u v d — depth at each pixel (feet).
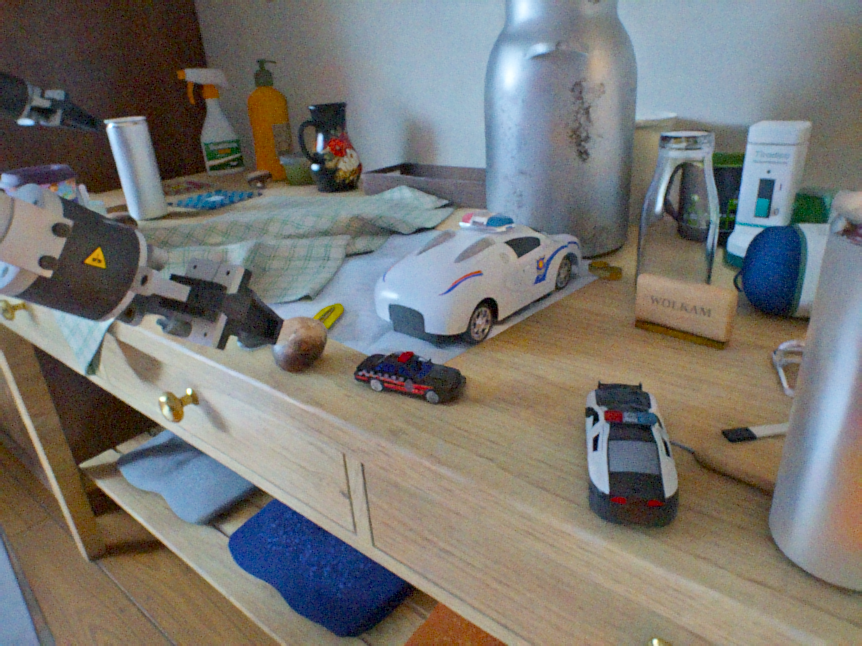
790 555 0.849
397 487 1.405
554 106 1.918
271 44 4.136
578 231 2.078
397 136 3.703
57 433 3.945
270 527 3.361
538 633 1.260
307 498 1.723
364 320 1.770
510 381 1.391
